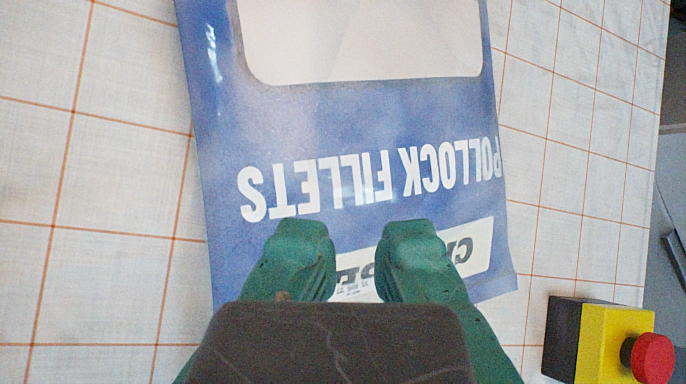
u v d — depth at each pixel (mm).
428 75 288
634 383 401
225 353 55
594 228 461
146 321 271
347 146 262
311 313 60
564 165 440
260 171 249
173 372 278
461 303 120
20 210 243
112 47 262
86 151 257
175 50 278
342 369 52
